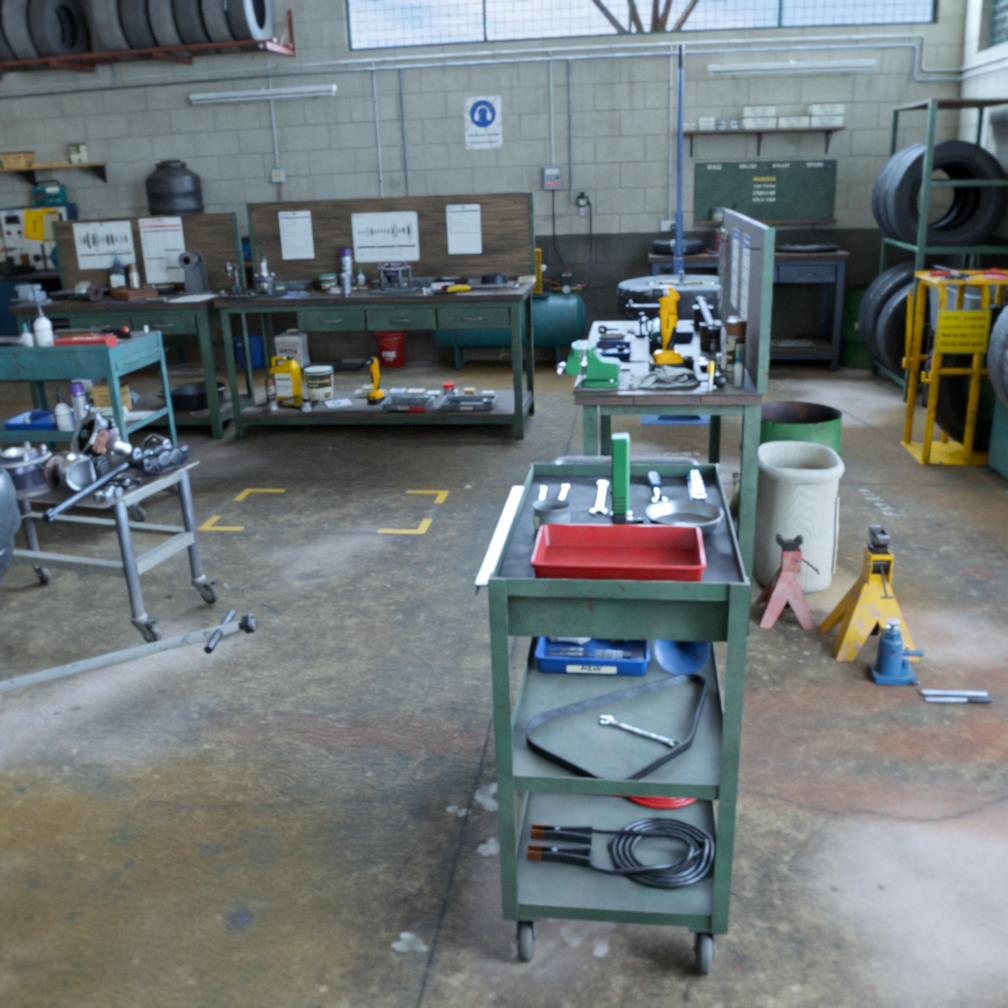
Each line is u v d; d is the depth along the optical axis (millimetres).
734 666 1608
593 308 7950
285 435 6042
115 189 8171
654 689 2070
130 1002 1849
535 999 1834
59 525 4573
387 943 1986
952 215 6508
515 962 1925
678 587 1579
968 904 2014
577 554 1768
